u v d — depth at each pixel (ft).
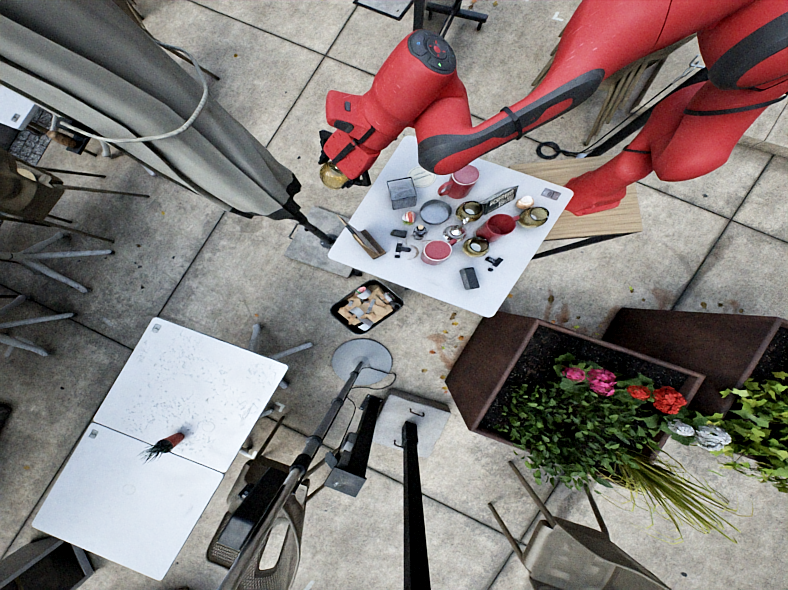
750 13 0.854
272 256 6.170
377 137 1.335
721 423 3.201
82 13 1.032
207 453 3.652
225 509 6.077
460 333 5.912
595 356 3.748
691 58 5.574
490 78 6.021
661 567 5.583
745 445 3.121
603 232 2.776
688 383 3.627
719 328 3.821
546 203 2.414
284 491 1.992
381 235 2.483
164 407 3.699
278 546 5.995
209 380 3.676
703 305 5.669
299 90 6.238
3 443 6.386
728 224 5.691
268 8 6.327
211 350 3.686
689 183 5.749
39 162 6.523
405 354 5.961
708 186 5.728
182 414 3.683
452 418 5.874
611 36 0.866
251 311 6.163
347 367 5.905
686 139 1.537
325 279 6.095
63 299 6.402
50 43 1.019
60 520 3.733
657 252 5.746
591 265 5.808
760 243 5.646
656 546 5.598
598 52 0.898
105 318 6.337
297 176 6.189
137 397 3.722
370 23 6.193
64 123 1.343
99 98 1.250
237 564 1.451
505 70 6.009
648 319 4.937
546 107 1.042
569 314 5.805
